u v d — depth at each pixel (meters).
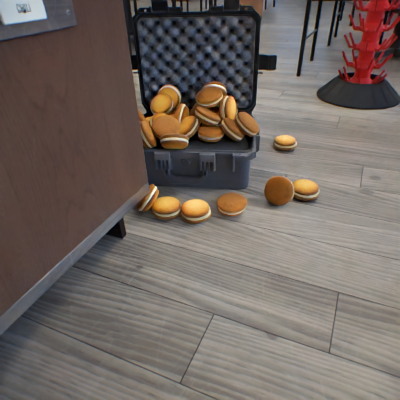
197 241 0.875
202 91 1.089
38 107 0.528
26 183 0.536
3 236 0.517
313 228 0.907
